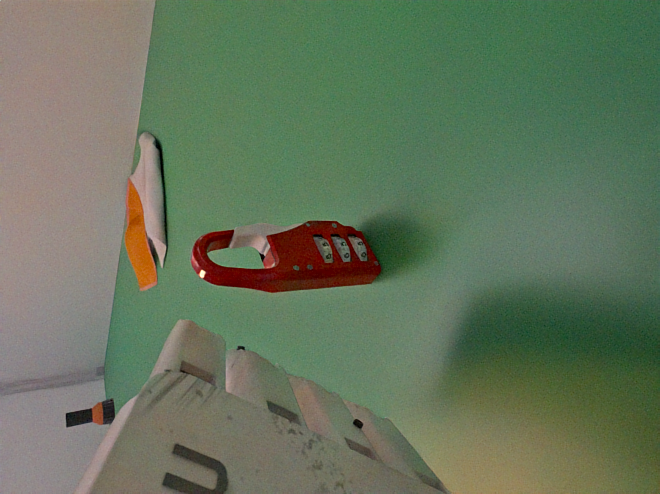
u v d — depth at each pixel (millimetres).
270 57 286
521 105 138
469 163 156
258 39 300
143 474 52
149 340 652
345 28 216
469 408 159
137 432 56
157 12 544
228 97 351
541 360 136
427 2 170
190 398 67
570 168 126
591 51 121
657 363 110
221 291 379
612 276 118
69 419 987
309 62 245
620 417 117
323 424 107
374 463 79
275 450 67
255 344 321
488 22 148
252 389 101
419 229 178
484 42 149
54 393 1134
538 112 134
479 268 154
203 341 113
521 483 143
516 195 141
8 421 1057
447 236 165
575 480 128
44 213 737
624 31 114
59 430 1086
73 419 991
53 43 546
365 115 205
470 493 160
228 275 163
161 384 66
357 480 72
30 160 655
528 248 138
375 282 202
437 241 170
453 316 164
